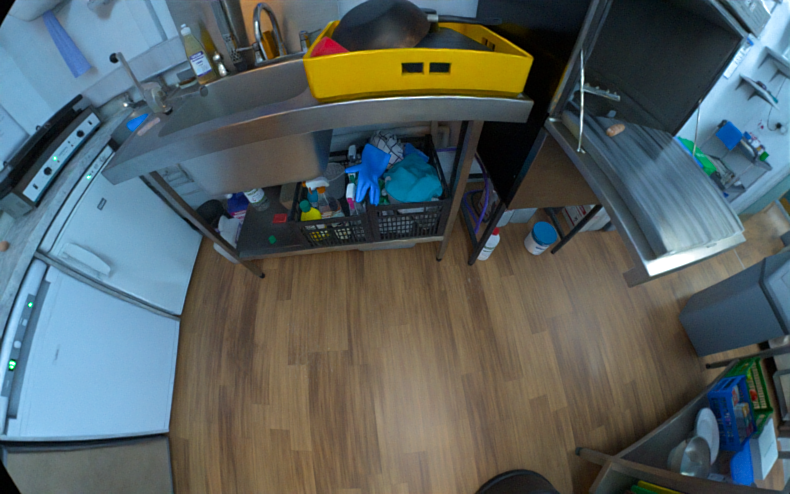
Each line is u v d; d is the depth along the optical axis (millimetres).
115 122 589
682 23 301
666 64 415
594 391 872
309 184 824
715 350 740
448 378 954
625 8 457
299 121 458
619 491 452
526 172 596
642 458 501
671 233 276
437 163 941
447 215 896
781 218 1674
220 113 731
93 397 390
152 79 614
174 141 412
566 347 999
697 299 958
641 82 531
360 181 836
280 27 596
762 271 516
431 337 1050
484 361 988
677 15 302
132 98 612
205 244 1292
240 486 642
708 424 478
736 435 345
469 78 434
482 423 846
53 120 329
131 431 496
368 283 1185
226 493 610
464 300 1141
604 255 1269
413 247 1294
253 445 756
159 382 727
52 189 385
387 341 1040
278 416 840
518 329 1060
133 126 578
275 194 1155
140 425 549
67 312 381
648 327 1010
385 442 810
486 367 974
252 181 672
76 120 452
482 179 1550
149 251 836
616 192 353
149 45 478
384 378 954
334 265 1234
